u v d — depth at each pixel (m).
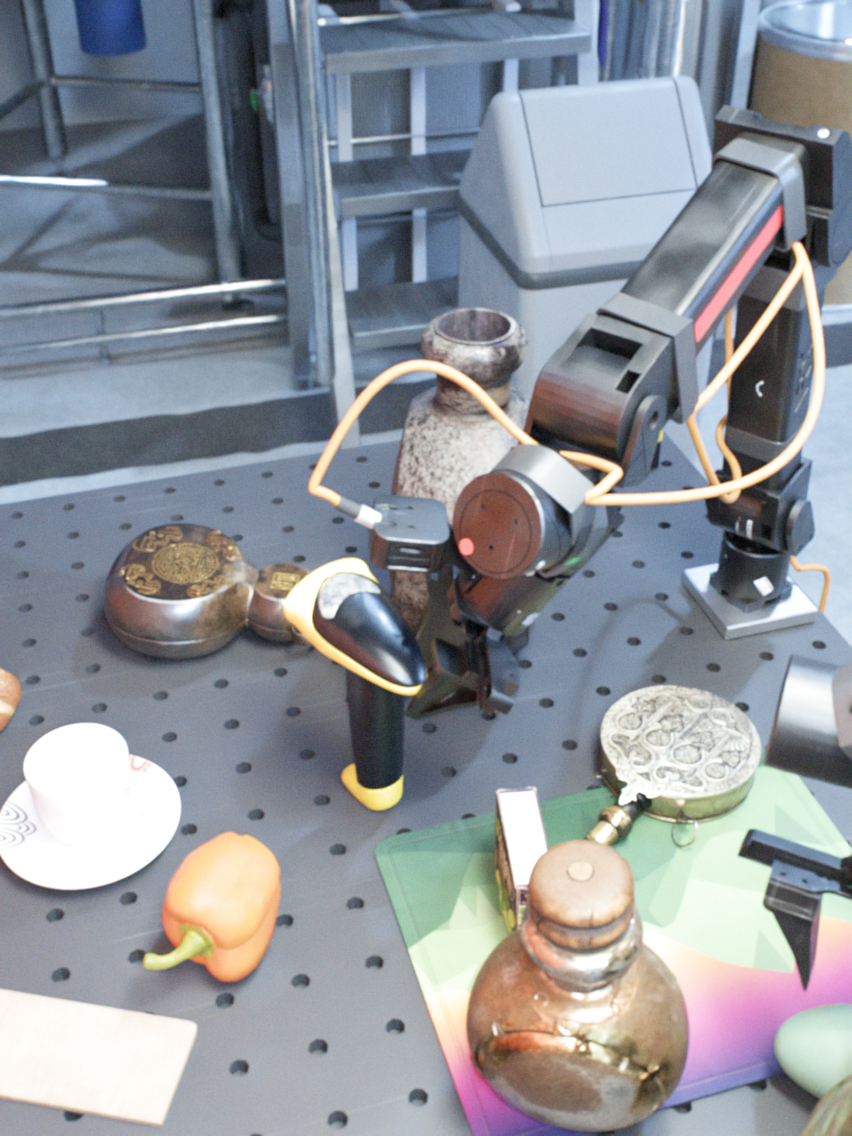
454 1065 0.825
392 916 0.921
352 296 2.691
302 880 0.947
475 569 0.776
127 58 4.493
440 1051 0.836
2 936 0.909
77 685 1.116
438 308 2.644
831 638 1.160
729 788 0.971
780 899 0.740
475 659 0.846
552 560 0.775
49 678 1.124
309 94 2.212
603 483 0.763
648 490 1.351
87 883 0.924
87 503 1.337
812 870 0.748
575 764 1.039
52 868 0.943
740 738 1.012
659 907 0.923
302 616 0.915
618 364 0.786
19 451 2.937
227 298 3.136
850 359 3.399
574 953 0.696
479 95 2.815
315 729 1.072
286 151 2.723
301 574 1.157
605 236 2.079
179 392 3.049
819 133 0.852
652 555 1.261
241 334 3.283
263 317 3.171
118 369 3.140
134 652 1.150
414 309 2.641
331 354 2.504
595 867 0.697
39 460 2.962
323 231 2.357
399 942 0.904
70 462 2.985
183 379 3.099
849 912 0.918
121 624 1.110
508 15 2.593
